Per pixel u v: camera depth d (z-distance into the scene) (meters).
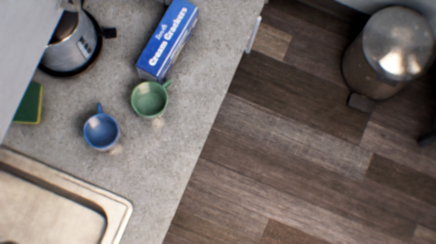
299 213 2.703
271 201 2.707
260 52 2.797
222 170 2.718
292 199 2.711
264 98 2.768
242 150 2.733
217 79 1.840
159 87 1.757
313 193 2.718
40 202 1.940
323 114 2.768
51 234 1.928
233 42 1.858
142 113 1.812
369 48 2.431
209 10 1.869
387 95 2.692
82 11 1.694
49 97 1.815
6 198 1.938
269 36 2.809
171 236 2.671
